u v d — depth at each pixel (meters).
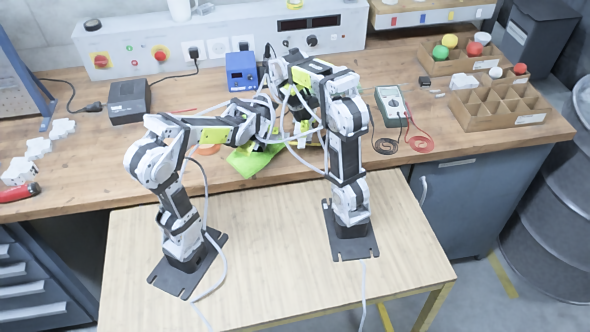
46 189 1.188
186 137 0.802
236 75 1.462
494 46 1.561
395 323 1.794
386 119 1.326
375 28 1.595
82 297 1.591
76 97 1.494
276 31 1.549
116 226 1.162
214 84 1.531
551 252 1.701
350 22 1.576
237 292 1.018
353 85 0.860
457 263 1.991
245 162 1.244
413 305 1.849
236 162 1.245
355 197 1.007
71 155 1.284
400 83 1.515
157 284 1.026
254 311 0.984
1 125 1.393
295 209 1.193
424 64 1.567
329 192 1.235
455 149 1.273
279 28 1.539
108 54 1.490
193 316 0.977
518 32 2.824
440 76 1.538
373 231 1.124
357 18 1.569
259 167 1.230
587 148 1.408
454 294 1.881
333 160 0.974
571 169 1.502
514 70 1.469
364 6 1.536
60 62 1.616
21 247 1.287
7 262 1.327
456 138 1.305
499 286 1.902
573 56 2.852
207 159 1.261
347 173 0.996
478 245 1.846
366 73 1.563
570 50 2.871
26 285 1.423
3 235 1.228
